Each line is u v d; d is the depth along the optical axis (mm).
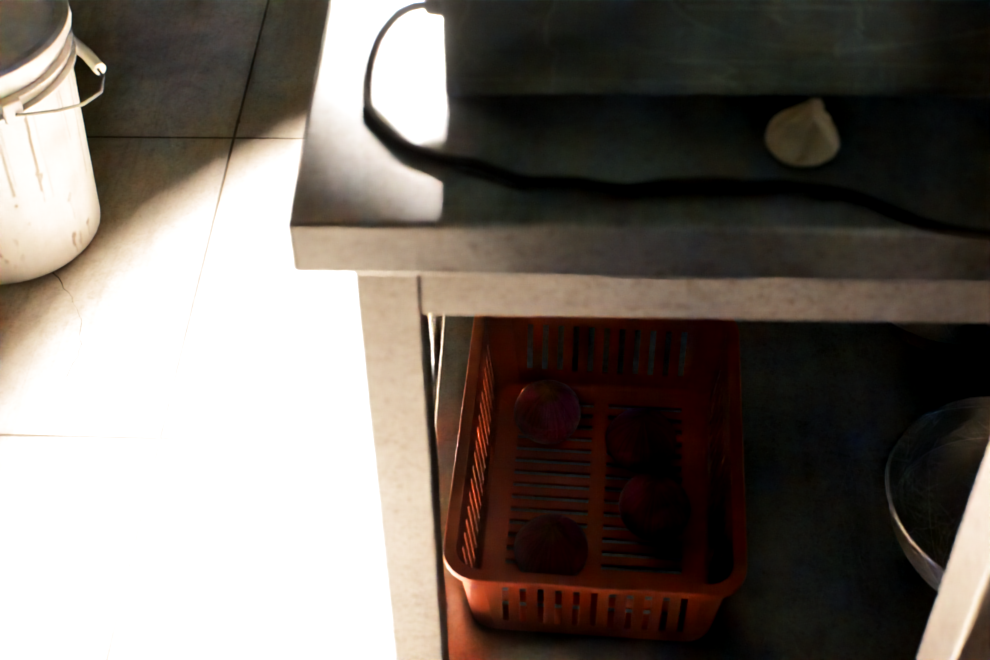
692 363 1606
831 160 870
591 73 880
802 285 898
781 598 1447
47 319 2045
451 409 1624
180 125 2340
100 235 2163
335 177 867
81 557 1765
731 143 882
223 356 1990
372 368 964
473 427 1469
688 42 863
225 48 2482
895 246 834
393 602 1146
